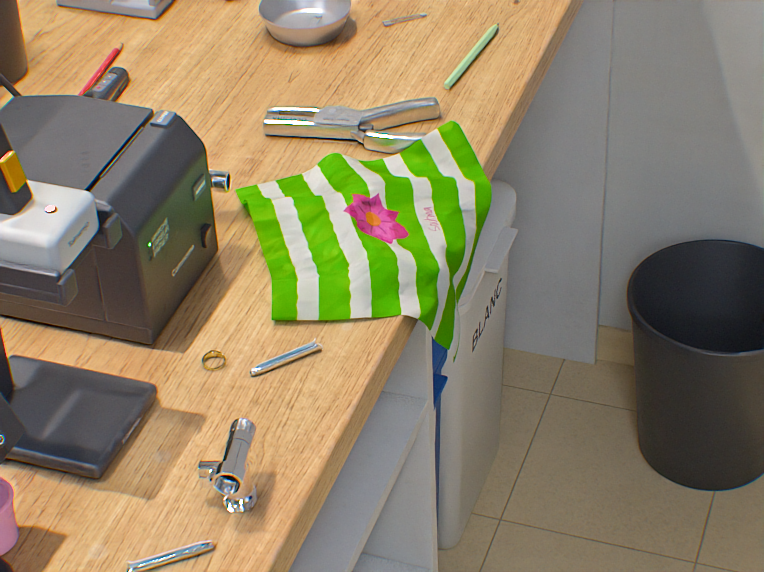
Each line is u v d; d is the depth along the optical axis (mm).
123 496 1298
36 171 1393
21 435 1220
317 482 1309
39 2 1953
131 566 1234
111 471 1321
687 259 2592
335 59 1823
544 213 2669
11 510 1241
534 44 1833
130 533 1267
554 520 2537
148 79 1803
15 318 1481
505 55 1816
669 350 2411
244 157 1674
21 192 1228
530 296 2779
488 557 2481
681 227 2625
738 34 2397
